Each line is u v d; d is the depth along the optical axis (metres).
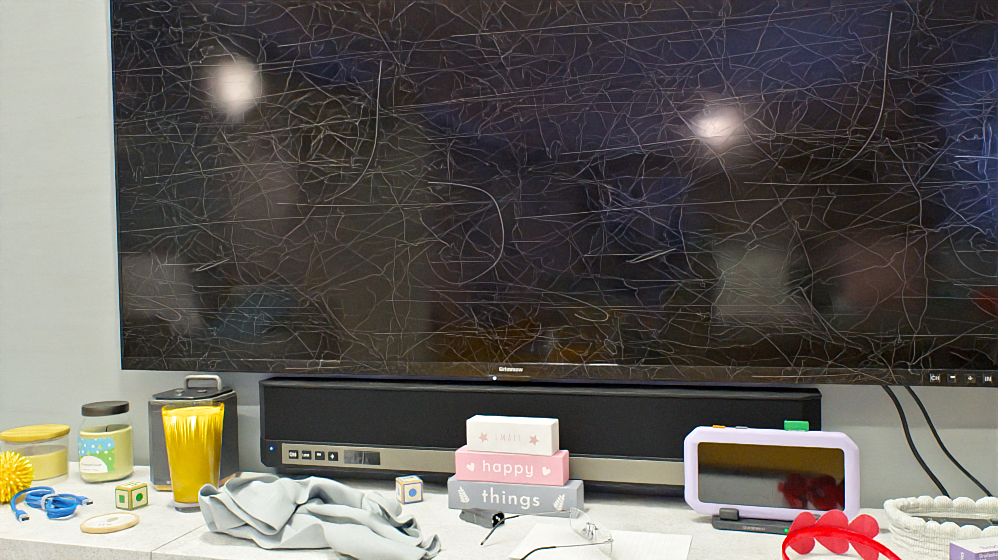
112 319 1.549
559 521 1.137
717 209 1.172
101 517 1.176
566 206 1.232
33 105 1.585
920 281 1.102
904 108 1.101
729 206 1.167
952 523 0.964
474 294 1.276
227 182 1.392
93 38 1.542
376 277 1.321
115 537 1.107
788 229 1.146
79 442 1.386
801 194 1.140
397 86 1.302
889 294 1.113
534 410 1.230
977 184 1.080
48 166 1.580
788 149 1.143
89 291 1.562
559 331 1.241
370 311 1.326
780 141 1.146
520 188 1.251
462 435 1.263
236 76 1.381
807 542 0.990
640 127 1.198
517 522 1.137
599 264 1.221
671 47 1.183
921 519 0.981
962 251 1.087
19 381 1.614
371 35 1.311
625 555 1.000
